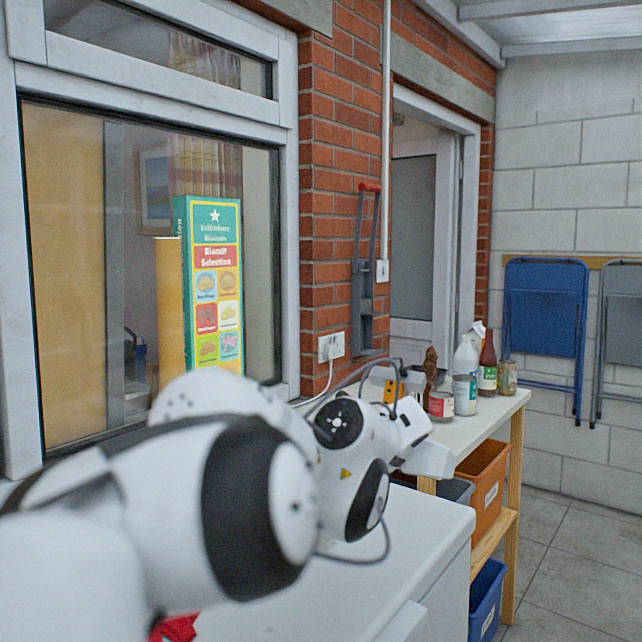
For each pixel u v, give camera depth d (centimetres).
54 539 23.7
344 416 66.3
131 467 31.7
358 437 64.6
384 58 191.7
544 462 298.1
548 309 281.3
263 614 81.9
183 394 41.1
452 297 305.9
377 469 67.3
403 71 205.4
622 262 260.1
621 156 260.3
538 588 216.3
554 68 273.9
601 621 197.8
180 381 42.6
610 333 266.3
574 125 271.0
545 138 279.8
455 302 306.7
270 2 142.9
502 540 250.4
